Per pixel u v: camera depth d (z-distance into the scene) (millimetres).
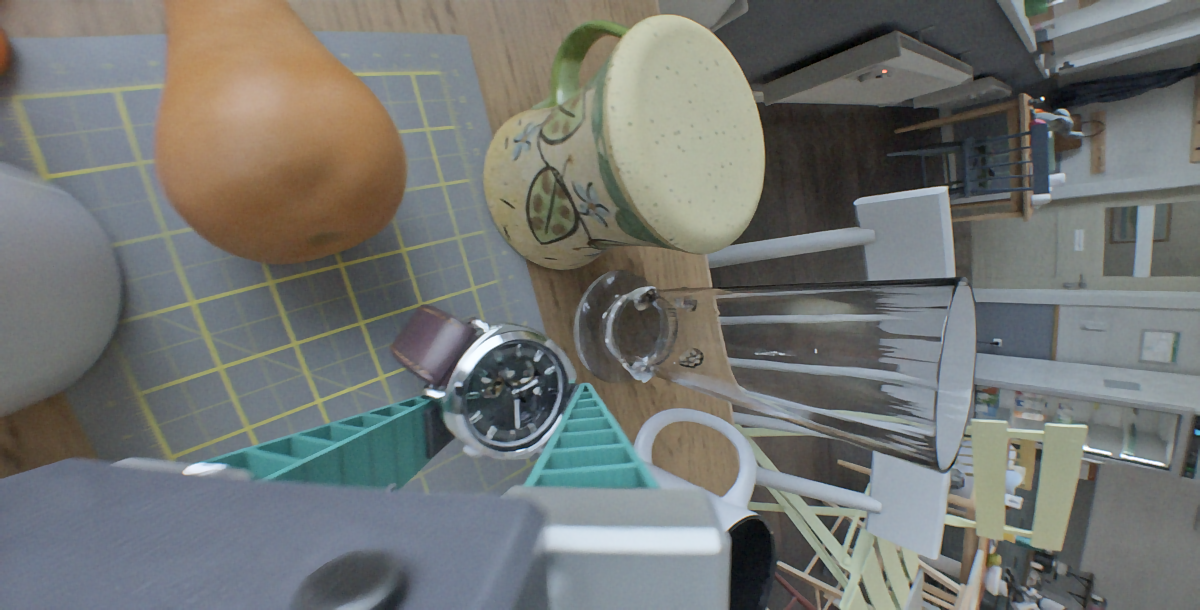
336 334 152
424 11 167
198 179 84
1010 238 3389
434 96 170
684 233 125
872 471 433
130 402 115
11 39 94
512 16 192
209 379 128
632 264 246
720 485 311
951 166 3532
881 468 423
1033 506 3296
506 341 119
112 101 109
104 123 108
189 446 125
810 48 1038
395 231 163
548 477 64
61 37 100
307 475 68
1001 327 3579
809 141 1871
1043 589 3761
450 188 176
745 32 838
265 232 98
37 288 77
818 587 1702
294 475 65
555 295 214
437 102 170
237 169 85
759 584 186
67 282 87
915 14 897
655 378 262
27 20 97
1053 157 2626
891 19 909
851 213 2201
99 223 109
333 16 147
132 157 113
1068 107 2669
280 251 107
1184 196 2420
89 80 105
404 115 163
